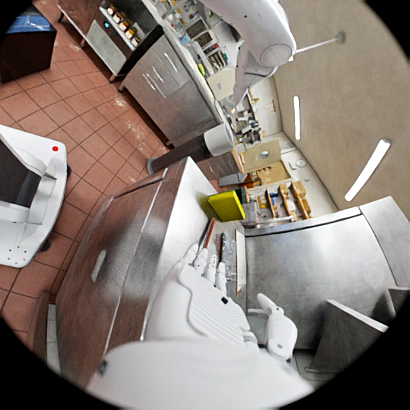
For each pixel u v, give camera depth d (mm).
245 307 433
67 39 485
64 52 493
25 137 218
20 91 277
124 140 1043
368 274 207
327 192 1867
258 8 77
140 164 1165
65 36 459
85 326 113
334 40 504
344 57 560
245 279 517
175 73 884
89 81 742
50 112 472
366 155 776
